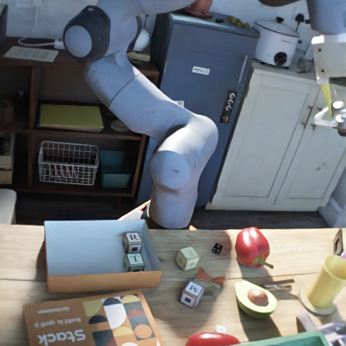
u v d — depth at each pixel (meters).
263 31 1.774
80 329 0.617
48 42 1.746
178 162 0.805
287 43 1.776
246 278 0.832
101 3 0.765
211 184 2.087
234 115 1.872
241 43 1.665
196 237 0.908
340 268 0.784
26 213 1.917
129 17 0.794
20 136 2.058
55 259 0.759
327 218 2.386
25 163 2.039
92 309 0.657
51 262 0.750
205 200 2.142
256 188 2.179
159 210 0.961
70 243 0.804
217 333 0.614
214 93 1.782
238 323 0.723
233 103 1.828
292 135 2.017
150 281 0.746
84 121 1.809
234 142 1.962
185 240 0.892
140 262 0.755
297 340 0.508
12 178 1.911
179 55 1.643
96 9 0.750
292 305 0.785
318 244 0.975
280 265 0.883
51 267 0.739
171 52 1.628
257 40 1.670
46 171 2.021
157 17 1.827
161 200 0.941
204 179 2.058
